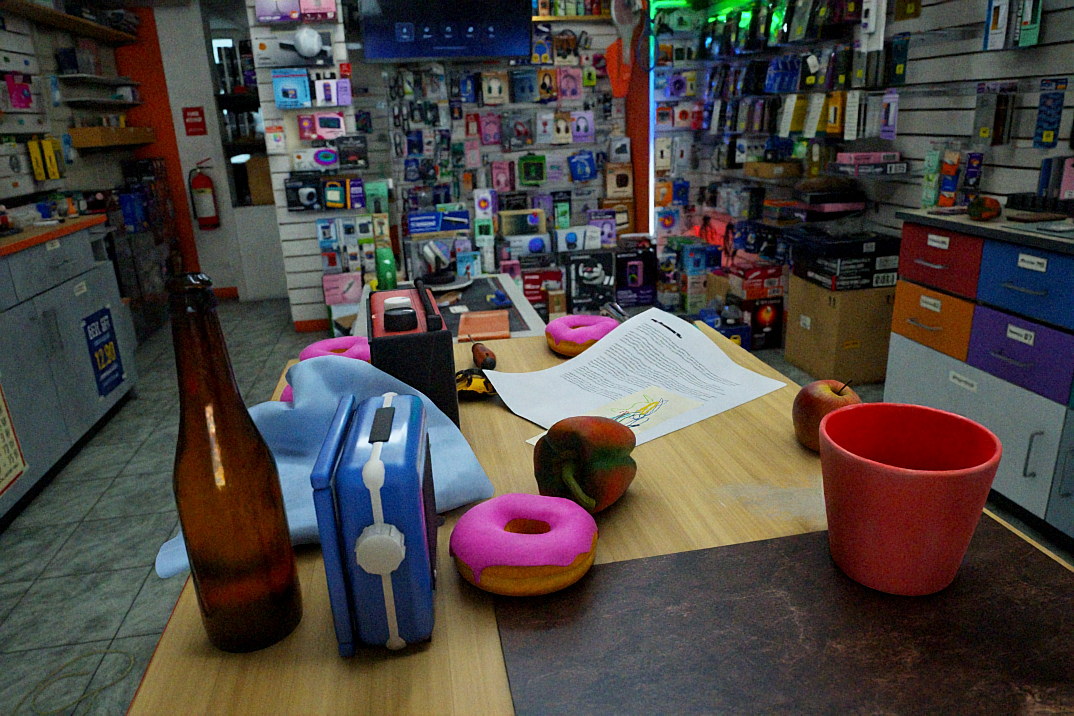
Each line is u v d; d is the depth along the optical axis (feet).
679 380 2.743
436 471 1.908
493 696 1.297
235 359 13.371
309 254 14.517
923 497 1.356
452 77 16.902
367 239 13.633
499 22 13.247
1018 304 6.606
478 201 13.245
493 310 7.785
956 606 1.445
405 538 1.324
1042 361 6.402
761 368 2.865
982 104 8.052
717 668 1.320
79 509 8.179
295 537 1.740
